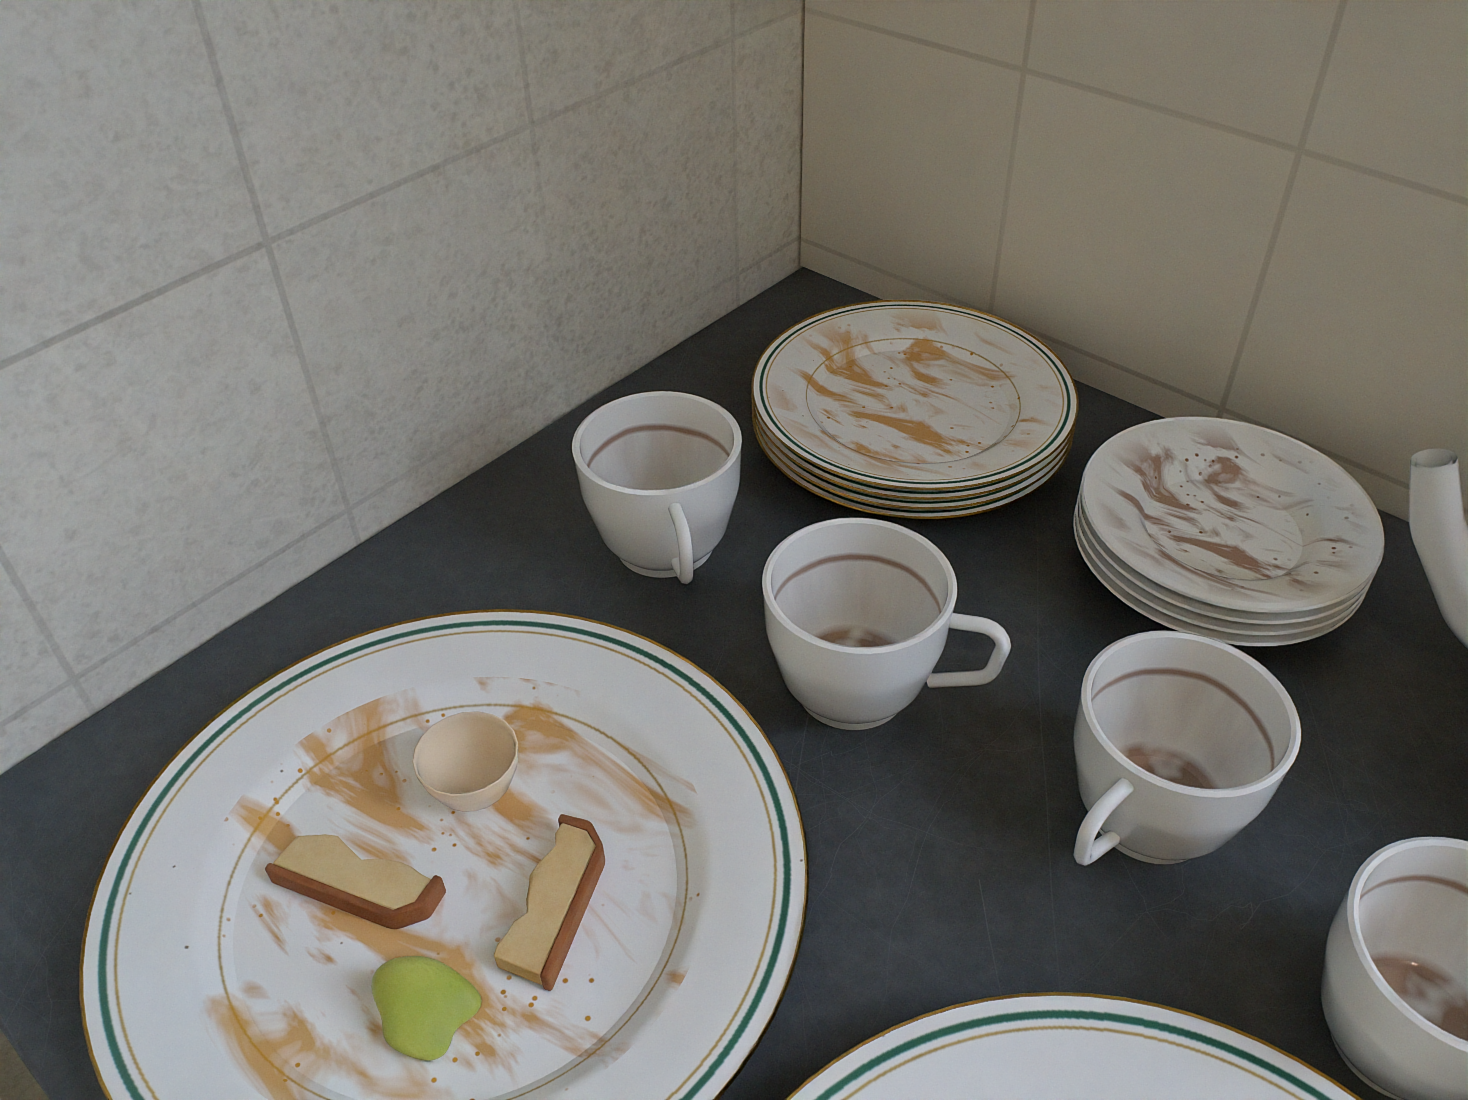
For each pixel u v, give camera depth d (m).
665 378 0.719
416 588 0.591
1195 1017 0.399
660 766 0.492
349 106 0.503
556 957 0.427
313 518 0.590
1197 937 0.446
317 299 0.535
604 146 0.628
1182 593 0.520
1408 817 0.482
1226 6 0.539
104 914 0.435
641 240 0.683
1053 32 0.602
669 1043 0.401
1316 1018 0.421
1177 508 0.583
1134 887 0.462
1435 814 0.483
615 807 0.486
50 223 0.430
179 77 0.442
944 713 0.528
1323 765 0.502
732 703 0.504
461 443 0.646
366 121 0.513
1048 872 0.468
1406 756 0.505
